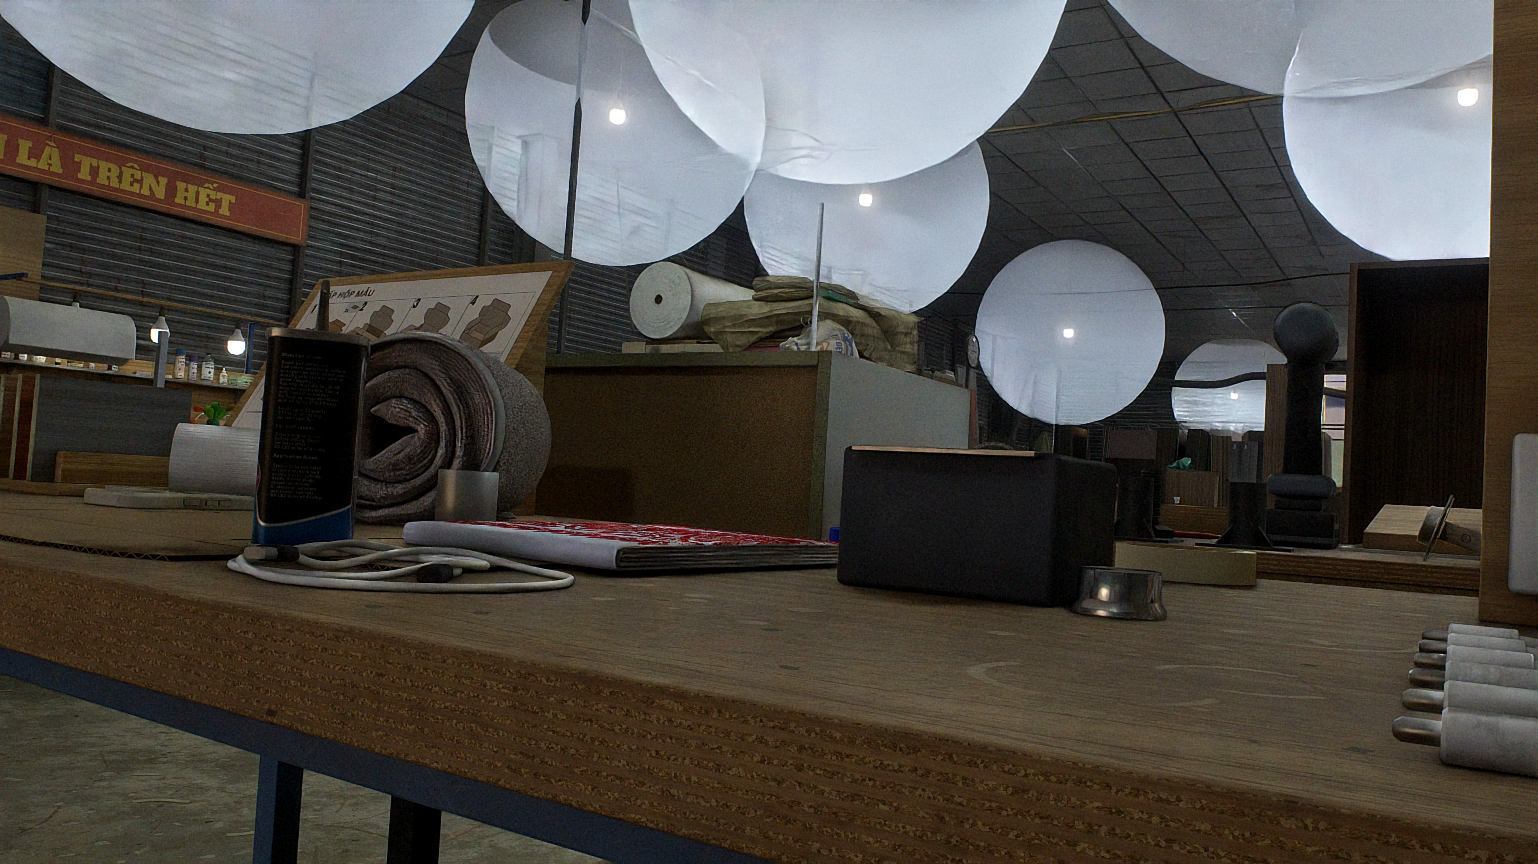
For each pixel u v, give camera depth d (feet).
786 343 29.867
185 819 8.156
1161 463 72.387
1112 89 30.292
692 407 4.825
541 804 1.146
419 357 2.754
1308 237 44.714
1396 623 1.846
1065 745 0.756
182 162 28.219
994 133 34.601
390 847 5.012
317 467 1.746
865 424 4.705
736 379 4.715
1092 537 1.943
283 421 1.732
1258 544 3.381
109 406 3.534
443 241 35.486
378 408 2.735
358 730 1.082
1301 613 1.938
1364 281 9.866
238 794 8.858
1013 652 1.213
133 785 8.886
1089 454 78.746
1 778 8.797
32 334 17.137
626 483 4.984
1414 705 0.906
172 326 28.125
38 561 1.492
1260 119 31.788
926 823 0.769
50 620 1.407
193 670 1.233
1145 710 0.907
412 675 1.047
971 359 44.046
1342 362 78.178
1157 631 1.511
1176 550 2.611
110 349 18.161
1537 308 1.968
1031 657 1.182
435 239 35.208
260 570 1.442
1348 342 9.407
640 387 4.983
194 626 1.238
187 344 28.420
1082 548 1.894
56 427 3.398
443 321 4.332
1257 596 2.294
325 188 31.743
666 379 4.910
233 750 10.170
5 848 7.287
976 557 1.834
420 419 2.739
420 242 34.798
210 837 7.812
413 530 2.146
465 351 2.735
